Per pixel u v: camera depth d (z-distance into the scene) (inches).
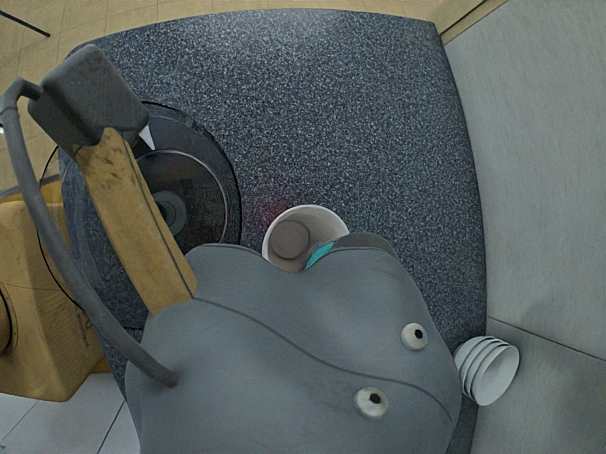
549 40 9.85
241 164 14.43
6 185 34.38
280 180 14.95
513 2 10.94
